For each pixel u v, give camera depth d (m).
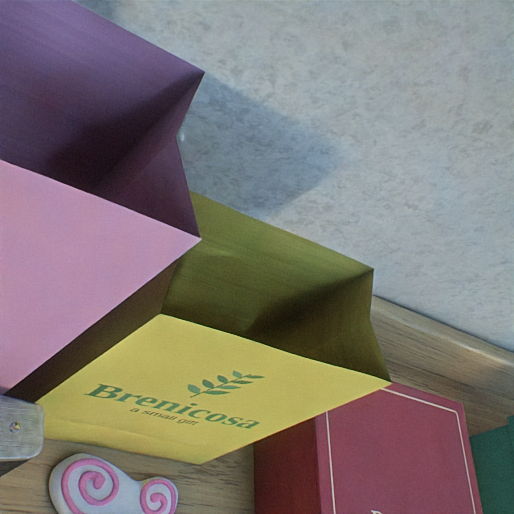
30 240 0.237
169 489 0.449
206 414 0.397
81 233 0.234
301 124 0.421
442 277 0.579
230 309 0.438
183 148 0.437
